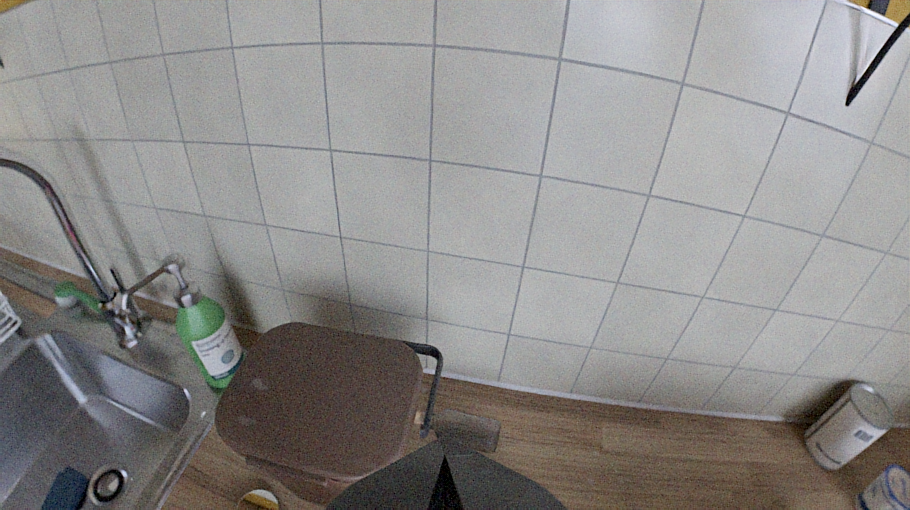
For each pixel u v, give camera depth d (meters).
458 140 0.325
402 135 0.332
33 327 0.498
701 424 0.459
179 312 0.397
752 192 0.291
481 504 0.070
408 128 0.327
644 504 0.376
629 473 0.408
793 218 0.293
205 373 0.441
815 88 0.227
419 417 0.436
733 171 0.285
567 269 0.381
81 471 0.465
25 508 0.387
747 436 0.438
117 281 0.422
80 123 0.389
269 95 0.330
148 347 0.500
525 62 0.276
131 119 0.372
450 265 0.407
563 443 0.442
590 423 0.465
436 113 0.315
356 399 0.301
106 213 0.483
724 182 0.293
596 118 0.290
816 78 0.222
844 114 0.229
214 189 0.410
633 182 0.314
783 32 0.212
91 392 0.576
